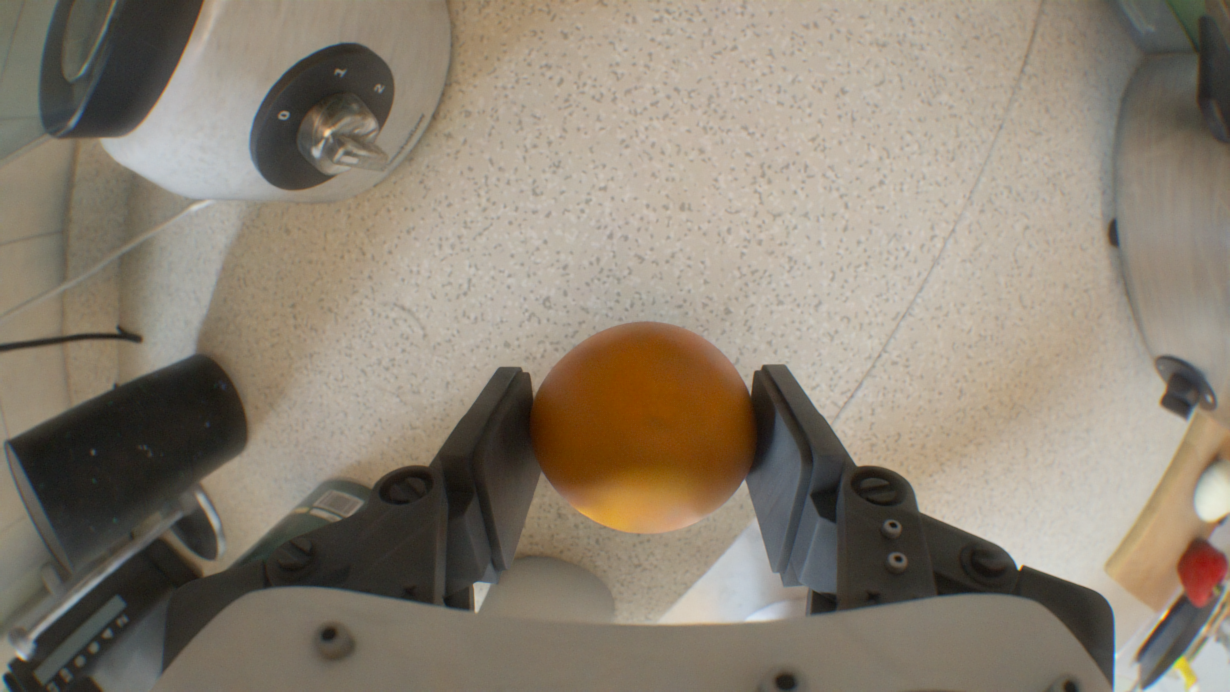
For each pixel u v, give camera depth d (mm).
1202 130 70
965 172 201
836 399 251
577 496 89
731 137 218
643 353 87
